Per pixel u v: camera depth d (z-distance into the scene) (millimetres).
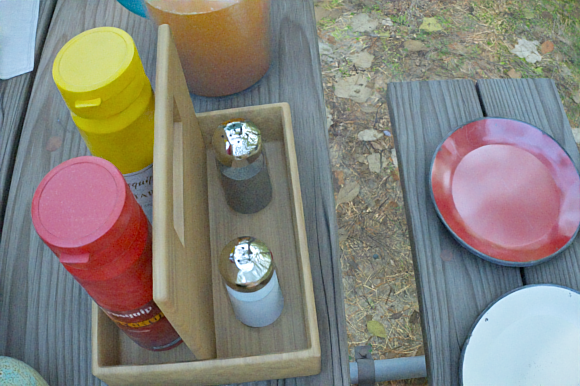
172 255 316
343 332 436
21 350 441
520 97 911
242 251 369
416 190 842
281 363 383
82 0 632
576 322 718
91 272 309
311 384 419
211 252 467
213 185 495
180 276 330
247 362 380
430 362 726
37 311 456
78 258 284
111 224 284
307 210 486
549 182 825
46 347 441
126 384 404
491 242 785
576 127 1400
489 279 771
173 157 384
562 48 1529
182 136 392
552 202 809
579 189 796
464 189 827
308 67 557
